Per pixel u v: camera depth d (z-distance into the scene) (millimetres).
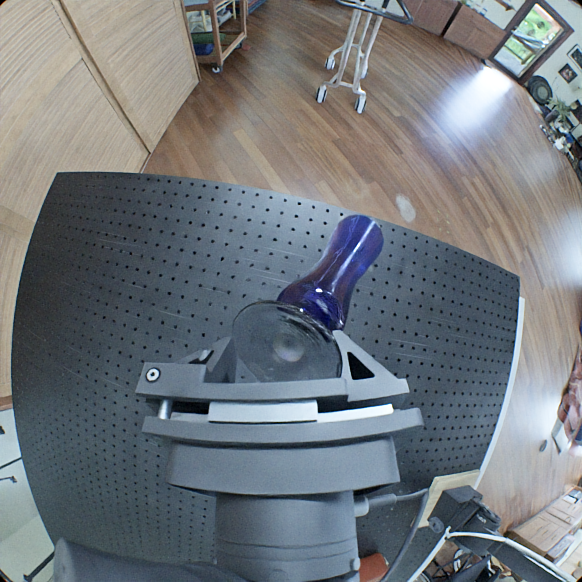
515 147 1722
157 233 414
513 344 439
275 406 87
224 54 1356
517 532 998
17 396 332
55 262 389
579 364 1431
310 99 1529
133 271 402
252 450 76
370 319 421
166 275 406
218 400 89
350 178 1453
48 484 302
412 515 373
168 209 420
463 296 441
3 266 537
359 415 87
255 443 75
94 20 341
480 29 1458
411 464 391
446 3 1293
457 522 276
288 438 75
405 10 542
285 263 423
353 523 65
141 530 322
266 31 1666
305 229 432
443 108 1657
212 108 1466
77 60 447
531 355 1416
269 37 1646
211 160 1408
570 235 1669
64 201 406
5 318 576
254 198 433
